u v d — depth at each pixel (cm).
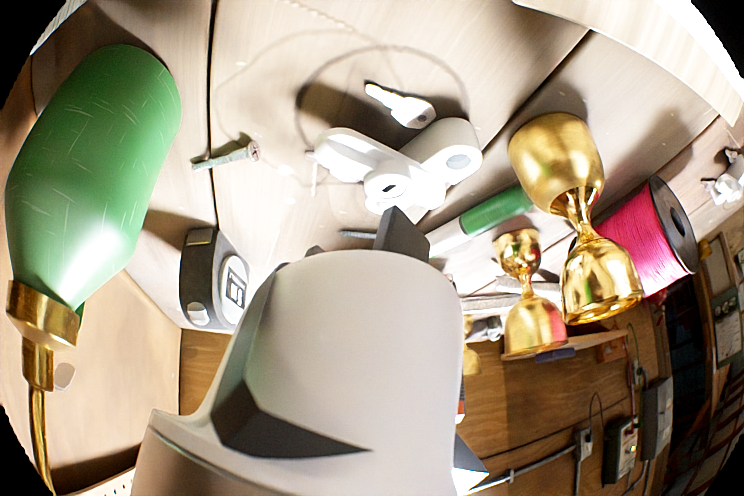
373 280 6.6
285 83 11.5
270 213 20.4
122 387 24.1
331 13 8.7
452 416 5.7
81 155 5.7
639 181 17.4
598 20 6.3
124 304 26.9
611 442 79.6
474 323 53.4
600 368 96.8
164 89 9.1
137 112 7.9
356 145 12.7
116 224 7.5
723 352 186.0
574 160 11.9
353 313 6.1
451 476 5.1
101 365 20.0
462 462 7.5
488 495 63.9
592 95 11.5
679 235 14.0
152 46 8.0
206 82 11.0
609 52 8.8
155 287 32.8
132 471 17.7
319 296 6.5
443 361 6.0
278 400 5.1
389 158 13.5
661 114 11.2
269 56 10.1
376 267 6.9
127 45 7.1
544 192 13.3
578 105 12.3
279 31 9.1
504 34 9.3
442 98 12.7
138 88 7.7
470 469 7.2
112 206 7.2
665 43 5.6
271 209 20.0
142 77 7.8
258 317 5.6
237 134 13.8
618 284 9.6
